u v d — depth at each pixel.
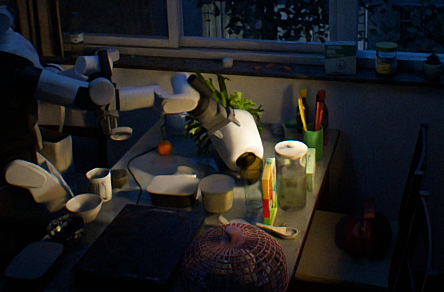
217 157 2.573
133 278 1.790
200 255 1.942
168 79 2.997
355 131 2.831
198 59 3.041
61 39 2.949
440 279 2.893
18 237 3.211
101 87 1.979
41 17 2.951
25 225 2.767
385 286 2.260
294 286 2.372
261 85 2.889
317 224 2.631
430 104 2.719
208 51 3.038
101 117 2.280
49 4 2.953
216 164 2.517
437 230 2.848
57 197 2.291
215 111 2.153
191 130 2.786
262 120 2.929
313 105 2.850
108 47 3.162
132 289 1.823
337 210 2.945
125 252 1.905
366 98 2.782
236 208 2.211
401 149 2.799
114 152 3.169
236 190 2.325
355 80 2.743
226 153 2.354
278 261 1.912
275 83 2.870
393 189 2.853
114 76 3.065
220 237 1.822
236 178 2.408
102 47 3.170
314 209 2.203
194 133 2.470
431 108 2.722
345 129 2.840
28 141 2.197
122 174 2.363
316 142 2.480
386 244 2.406
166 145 2.584
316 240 2.526
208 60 3.023
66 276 1.887
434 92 2.702
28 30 2.996
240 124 2.403
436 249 2.871
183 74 2.130
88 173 2.276
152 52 3.109
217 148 2.412
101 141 3.064
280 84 2.865
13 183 2.181
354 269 2.349
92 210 2.108
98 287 1.836
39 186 2.223
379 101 2.771
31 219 2.741
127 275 1.803
